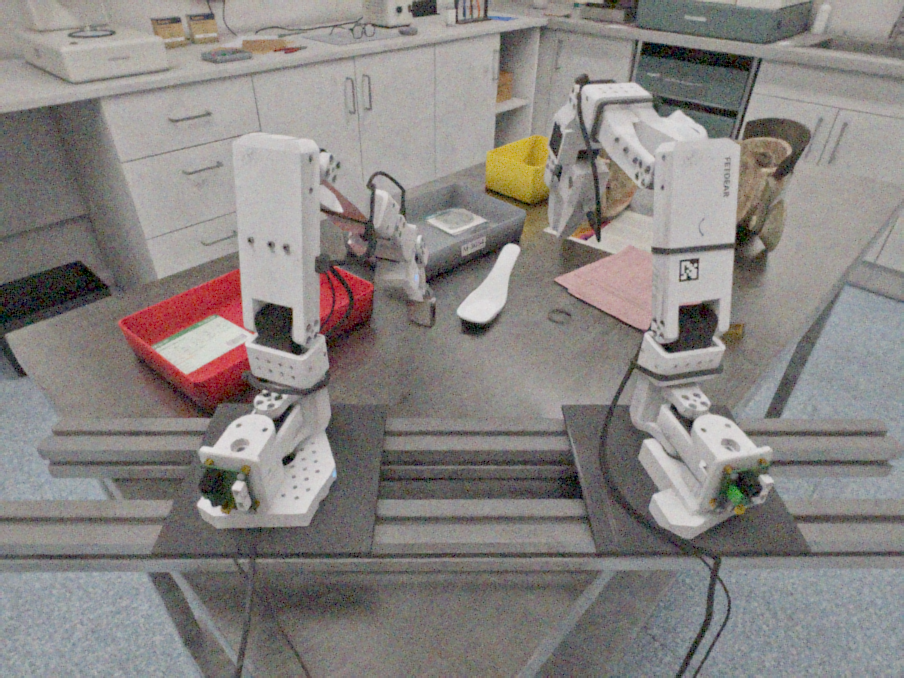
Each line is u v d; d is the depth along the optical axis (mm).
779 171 855
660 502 440
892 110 2221
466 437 522
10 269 2245
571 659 1082
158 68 1836
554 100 3211
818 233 972
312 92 2192
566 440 520
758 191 884
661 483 465
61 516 449
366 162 2522
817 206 1065
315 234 399
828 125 2383
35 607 1354
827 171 1218
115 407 606
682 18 2597
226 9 2423
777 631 1333
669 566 457
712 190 402
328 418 487
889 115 2233
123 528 439
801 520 462
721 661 1277
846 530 447
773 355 695
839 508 464
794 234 968
